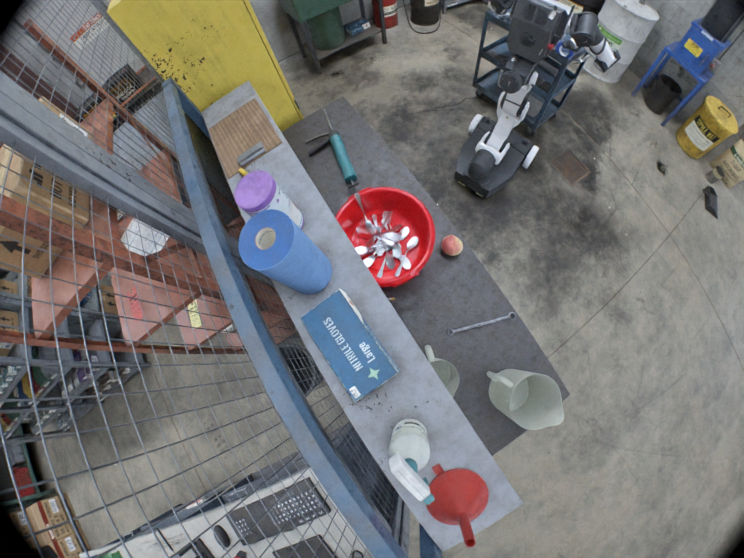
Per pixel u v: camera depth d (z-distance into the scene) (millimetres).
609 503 1456
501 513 573
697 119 1788
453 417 656
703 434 1445
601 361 1758
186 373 2040
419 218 1126
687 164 2063
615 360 1743
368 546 408
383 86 2575
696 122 1810
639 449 1533
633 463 1512
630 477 1484
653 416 1581
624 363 1726
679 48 1533
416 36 2767
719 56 1396
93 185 463
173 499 1757
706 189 1943
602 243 1975
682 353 1662
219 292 848
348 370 649
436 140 2344
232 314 548
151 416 1966
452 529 576
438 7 2655
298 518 815
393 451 514
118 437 1933
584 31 898
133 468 1846
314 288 730
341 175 1298
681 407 1552
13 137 262
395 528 821
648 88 2348
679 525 1256
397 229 1121
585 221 2035
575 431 1656
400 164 1282
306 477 873
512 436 948
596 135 2229
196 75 941
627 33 1789
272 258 521
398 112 2464
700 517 1224
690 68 1557
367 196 1122
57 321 506
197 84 977
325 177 1304
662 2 1562
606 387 1704
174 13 681
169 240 921
